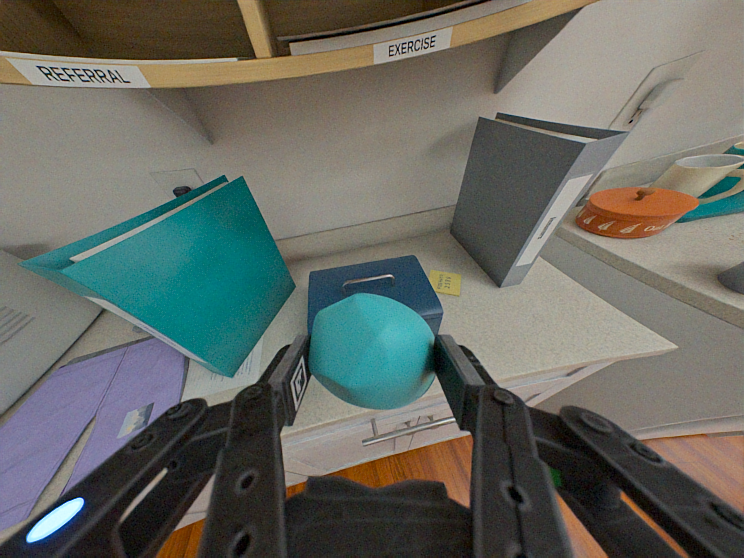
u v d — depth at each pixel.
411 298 0.421
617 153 0.680
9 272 0.492
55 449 0.398
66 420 0.426
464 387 0.079
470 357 0.098
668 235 0.597
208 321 0.374
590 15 0.468
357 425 0.498
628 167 0.705
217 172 0.501
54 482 0.374
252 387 0.076
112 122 0.429
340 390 0.094
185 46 0.380
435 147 0.554
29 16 0.316
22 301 0.495
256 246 0.447
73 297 0.563
